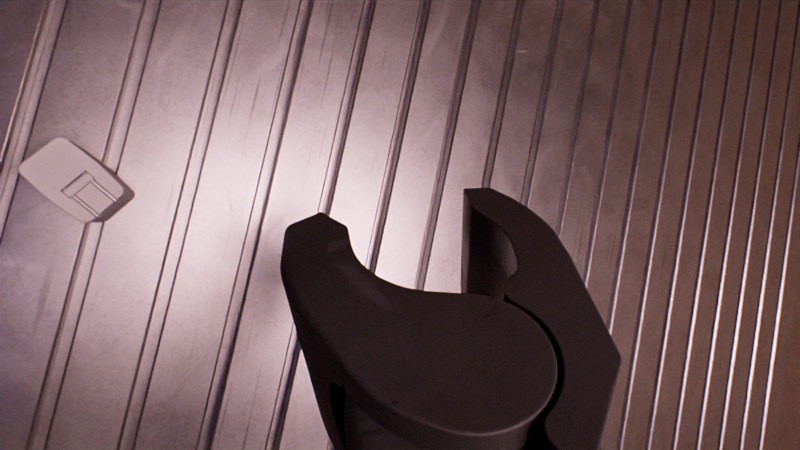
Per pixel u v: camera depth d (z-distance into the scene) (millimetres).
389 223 385
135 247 304
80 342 291
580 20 478
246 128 334
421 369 103
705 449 583
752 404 628
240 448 335
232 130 329
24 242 278
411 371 103
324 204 372
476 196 181
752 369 628
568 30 471
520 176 446
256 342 339
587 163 485
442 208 407
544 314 116
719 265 591
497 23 431
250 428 338
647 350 531
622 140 508
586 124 483
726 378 601
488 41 427
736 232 606
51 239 284
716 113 584
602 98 493
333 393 133
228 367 331
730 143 598
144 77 305
